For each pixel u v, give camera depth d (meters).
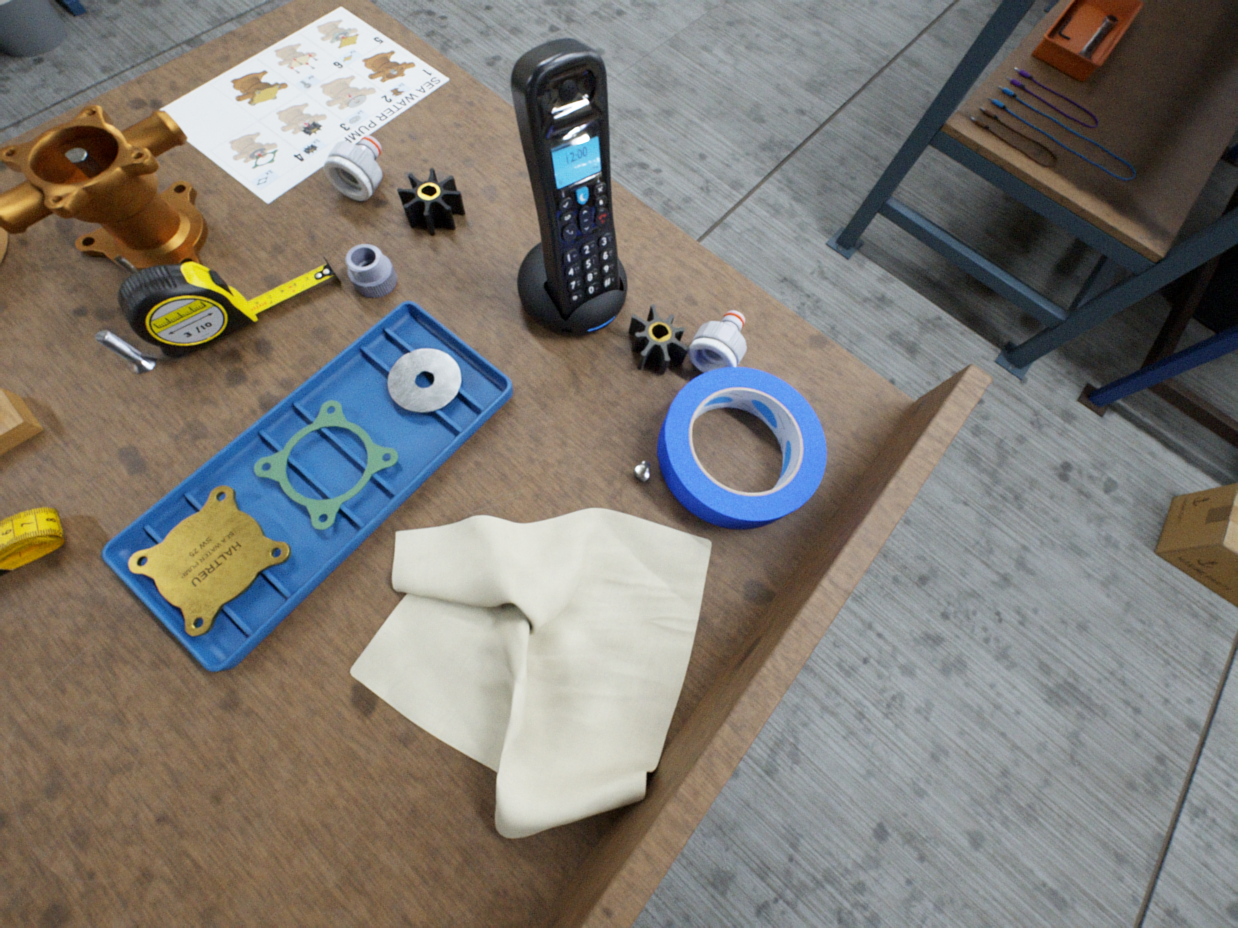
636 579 0.338
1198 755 1.192
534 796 0.273
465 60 1.790
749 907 1.020
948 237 1.414
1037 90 1.285
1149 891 1.090
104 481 0.334
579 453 0.367
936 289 1.604
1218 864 1.113
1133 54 1.371
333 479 0.343
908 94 1.917
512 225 0.433
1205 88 1.344
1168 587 1.324
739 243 1.605
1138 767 1.168
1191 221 1.802
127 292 0.319
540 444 0.367
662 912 1.006
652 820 0.245
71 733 0.286
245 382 0.365
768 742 1.125
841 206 1.694
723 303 0.422
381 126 0.459
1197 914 1.077
